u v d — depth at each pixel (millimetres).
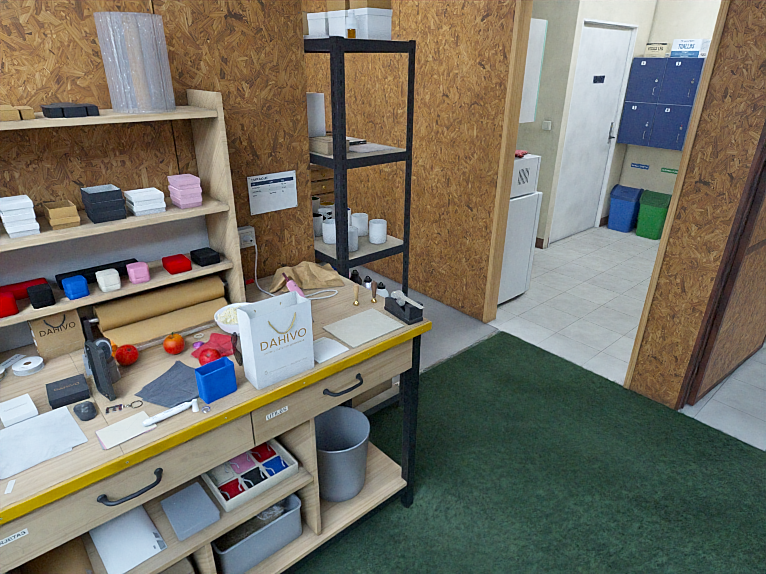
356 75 3925
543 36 3083
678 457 2388
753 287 2687
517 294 3946
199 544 1426
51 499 1036
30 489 1029
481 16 2954
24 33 1312
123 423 1213
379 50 1877
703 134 2265
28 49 1328
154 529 1454
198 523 1487
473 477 2258
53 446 1138
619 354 3233
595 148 5192
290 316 1338
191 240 1789
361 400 2565
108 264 1598
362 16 1901
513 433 2530
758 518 2069
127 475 1169
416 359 1785
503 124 3033
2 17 1273
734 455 2404
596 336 3444
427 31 3284
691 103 4712
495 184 3209
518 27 2792
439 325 3562
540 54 3121
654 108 4964
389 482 2019
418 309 1692
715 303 2460
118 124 1527
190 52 1597
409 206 2254
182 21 1552
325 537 1781
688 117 4762
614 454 2393
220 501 1546
